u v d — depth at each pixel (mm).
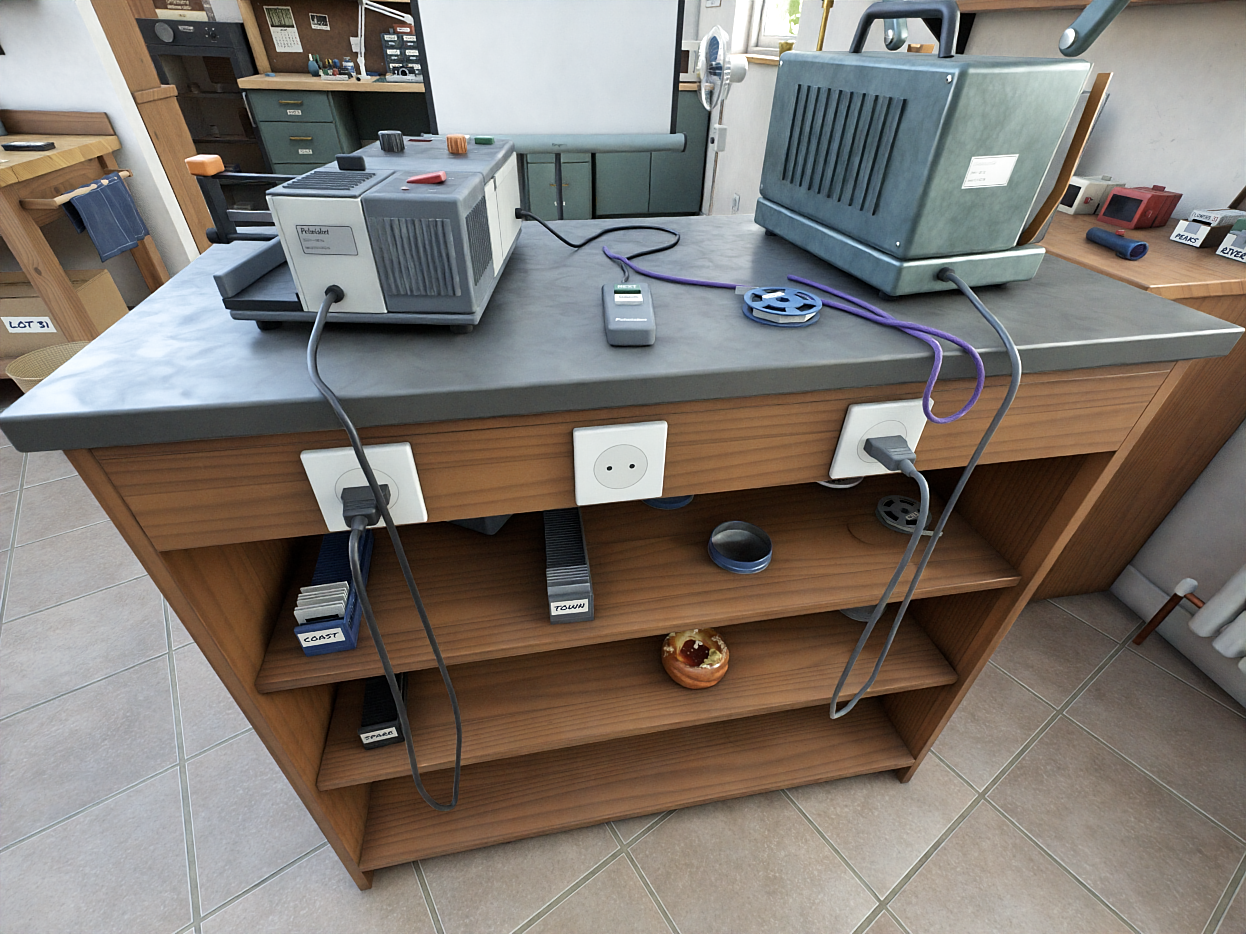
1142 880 1014
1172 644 1397
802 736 1105
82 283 2105
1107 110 1440
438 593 754
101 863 1008
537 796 1011
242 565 648
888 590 581
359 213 457
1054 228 1236
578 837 1042
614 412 506
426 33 2147
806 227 701
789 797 1104
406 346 507
